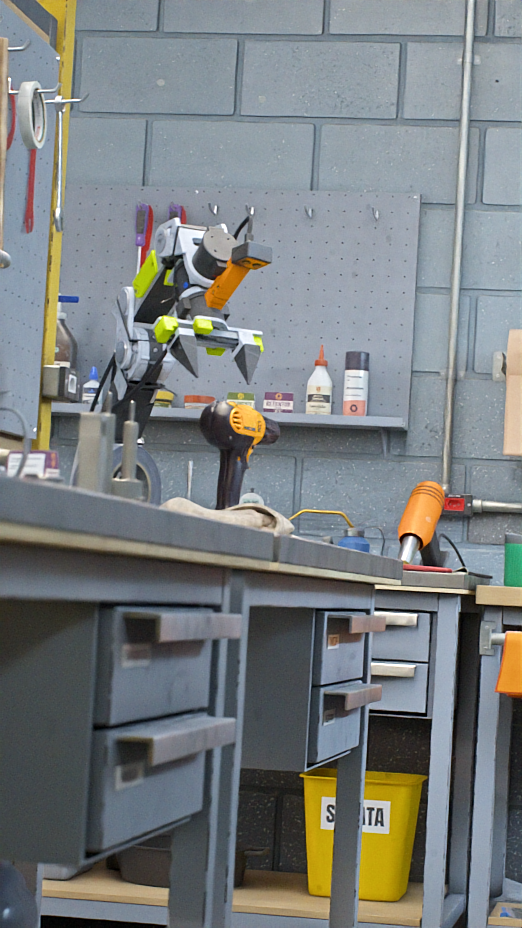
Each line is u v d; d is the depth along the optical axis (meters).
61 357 5.656
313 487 5.651
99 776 2.002
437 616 4.932
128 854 5.205
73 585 1.840
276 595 2.795
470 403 5.600
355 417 5.502
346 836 3.671
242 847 5.344
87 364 5.741
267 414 5.537
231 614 2.364
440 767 4.893
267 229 5.687
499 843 5.460
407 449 5.618
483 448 5.589
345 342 5.638
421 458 5.615
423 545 5.177
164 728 2.163
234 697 2.569
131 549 1.857
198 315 3.314
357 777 3.673
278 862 5.614
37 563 1.732
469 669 5.497
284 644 3.231
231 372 5.680
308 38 5.723
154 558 2.138
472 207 5.631
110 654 2.007
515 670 4.882
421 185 5.652
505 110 5.628
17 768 2.001
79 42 5.819
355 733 3.615
